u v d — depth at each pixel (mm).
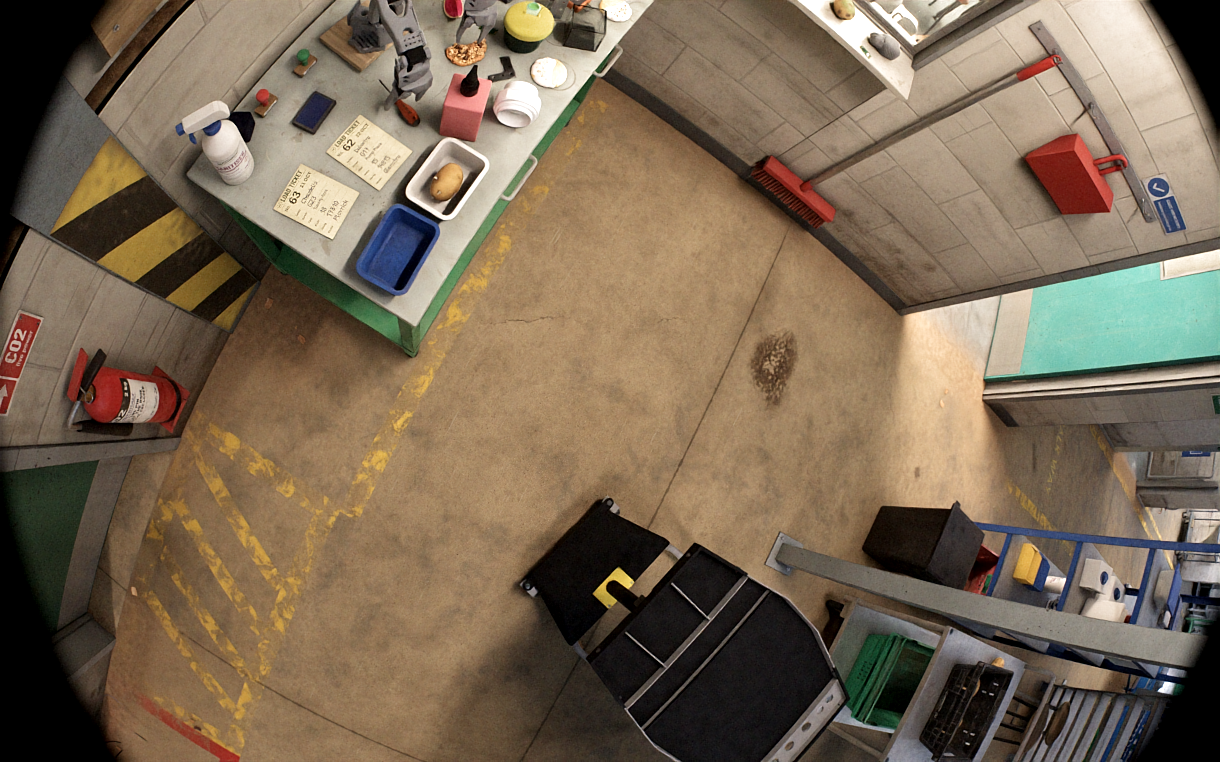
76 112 443
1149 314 1869
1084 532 3389
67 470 961
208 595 1461
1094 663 1830
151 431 1230
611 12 1186
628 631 1246
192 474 1487
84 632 1126
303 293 1680
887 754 1521
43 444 672
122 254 760
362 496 1710
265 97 860
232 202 881
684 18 1640
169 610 1388
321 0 936
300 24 930
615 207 2101
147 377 976
